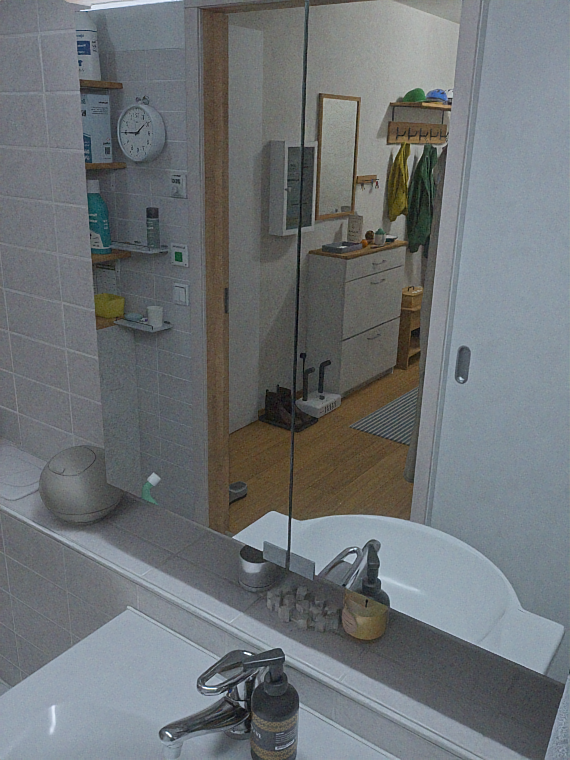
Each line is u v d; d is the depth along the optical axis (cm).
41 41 126.1
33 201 139.7
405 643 106.2
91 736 100.3
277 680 89.8
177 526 135.7
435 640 107.0
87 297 137.5
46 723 99.8
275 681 89.8
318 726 99.3
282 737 90.1
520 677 100.2
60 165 131.9
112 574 123.2
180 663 110.2
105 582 125.3
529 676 100.4
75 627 135.8
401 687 97.8
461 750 88.0
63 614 137.2
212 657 111.6
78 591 131.5
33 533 135.7
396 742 93.7
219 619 110.6
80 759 99.4
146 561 124.5
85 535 131.9
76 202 132.0
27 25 127.1
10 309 154.3
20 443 166.7
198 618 112.2
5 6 129.2
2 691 158.7
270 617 111.1
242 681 92.1
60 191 133.9
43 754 97.2
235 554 127.3
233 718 93.1
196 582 119.1
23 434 164.8
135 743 99.9
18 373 159.2
